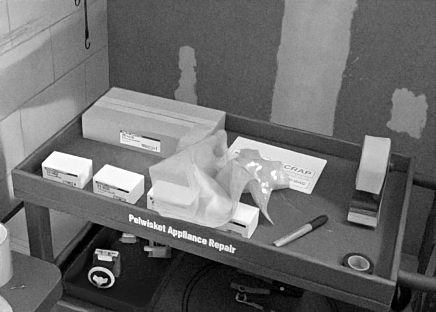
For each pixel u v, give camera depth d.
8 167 1.968
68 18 2.103
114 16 2.346
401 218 1.135
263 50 2.163
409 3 1.892
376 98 2.077
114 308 1.401
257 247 1.062
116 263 1.477
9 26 1.808
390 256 1.110
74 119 1.414
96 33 2.312
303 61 2.121
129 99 1.475
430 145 2.078
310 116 2.209
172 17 2.247
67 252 1.526
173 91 2.397
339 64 2.074
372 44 1.998
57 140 1.355
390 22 1.942
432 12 1.878
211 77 2.299
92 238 1.629
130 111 1.424
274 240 1.138
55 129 2.189
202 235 1.101
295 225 1.178
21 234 1.800
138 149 1.385
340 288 1.031
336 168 1.353
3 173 1.950
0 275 1.085
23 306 1.063
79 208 1.202
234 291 1.479
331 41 2.048
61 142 1.374
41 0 1.930
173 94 2.404
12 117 1.927
